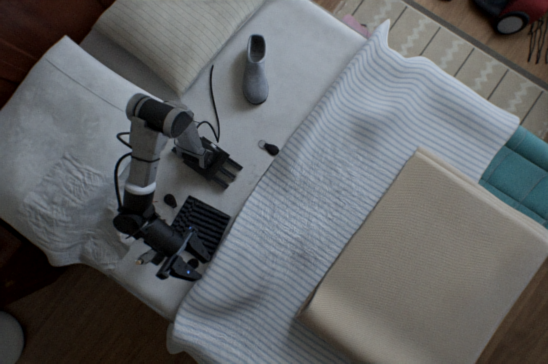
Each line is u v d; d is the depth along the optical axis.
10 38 0.736
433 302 0.778
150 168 0.442
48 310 1.346
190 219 0.828
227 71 0.879
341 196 0.822
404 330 0.771
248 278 0.756
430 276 0.786
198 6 0.794
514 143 0.827
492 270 0.775
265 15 0.893
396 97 0.820
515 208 0.824
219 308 0.760
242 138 0.863
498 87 1.425
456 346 0.768
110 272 0.829
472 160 0.830
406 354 0.757
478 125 0.820
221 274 0.766
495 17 1.459
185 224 0.827
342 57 0.883
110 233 0.833
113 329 1.339
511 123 0.820
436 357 0.766
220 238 0.827
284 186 0.842
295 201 0.836
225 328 0.781
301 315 0.757
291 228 0.798
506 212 0.788
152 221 0.525
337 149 0.849
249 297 0.767
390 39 1.444
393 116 0.804
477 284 0.771
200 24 0.782
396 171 0.830
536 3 1.256
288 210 0.829
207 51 0.802
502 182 0.833
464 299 0.770
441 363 0.765
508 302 0.778
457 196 0.791
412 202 0.798
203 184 0.852
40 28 0.780
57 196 0.729
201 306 0.753
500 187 0.832
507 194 0.830
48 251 0.753
